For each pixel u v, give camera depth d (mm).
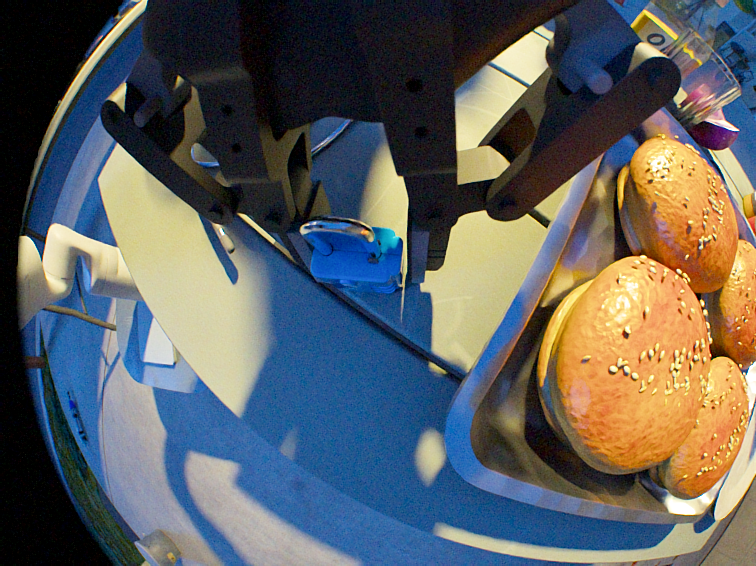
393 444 114
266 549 529
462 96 141
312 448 107
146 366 319
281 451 104
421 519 111
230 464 571
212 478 540
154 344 325
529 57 157
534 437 120
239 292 109
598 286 100
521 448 107
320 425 109
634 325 85
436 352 123
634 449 79
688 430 81
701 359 84
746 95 1976
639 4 1672
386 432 114
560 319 119
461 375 527
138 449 444
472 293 128
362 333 118
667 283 93
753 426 158
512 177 58
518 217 71
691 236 101
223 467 562
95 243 145
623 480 119
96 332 444
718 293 130
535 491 83
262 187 52
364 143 128
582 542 122
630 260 104
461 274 128
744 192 211
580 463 118
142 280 94
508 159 67
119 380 471
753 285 109
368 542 618
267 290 112
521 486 82
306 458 106
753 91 1740
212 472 546
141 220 96
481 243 132
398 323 121
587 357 87
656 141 116
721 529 948
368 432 113
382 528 636
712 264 102
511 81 150
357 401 114
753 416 158
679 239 104
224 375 103
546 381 111
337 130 122
